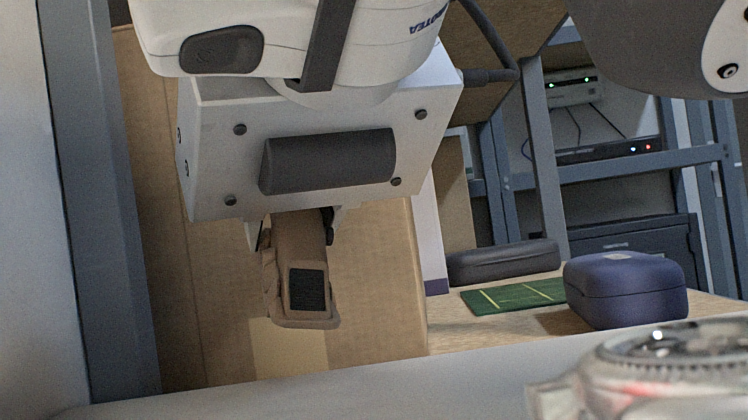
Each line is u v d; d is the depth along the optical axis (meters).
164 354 0.525
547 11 0.951
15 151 0.421
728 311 0.541
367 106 0.349
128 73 0.529
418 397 0.326
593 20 0.246
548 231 1.214
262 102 0.343
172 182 0.526
